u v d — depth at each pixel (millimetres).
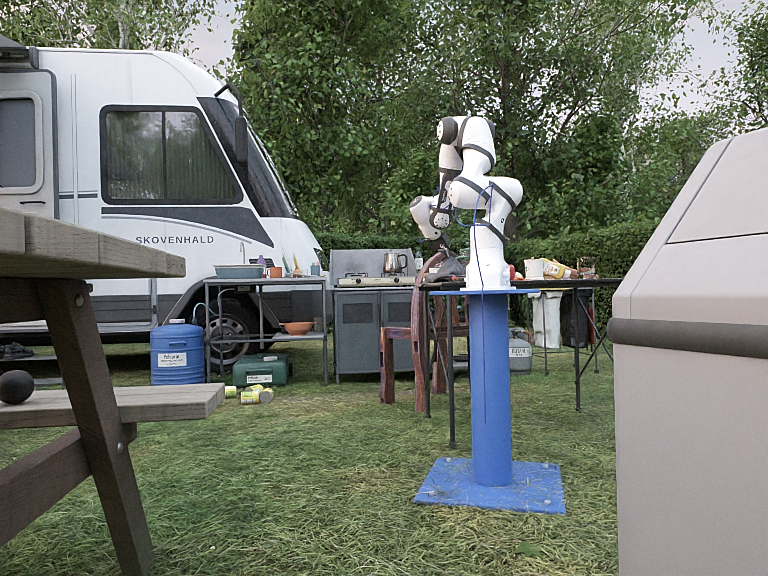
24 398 1177
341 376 4247
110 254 637
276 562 1304
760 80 13941
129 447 2408
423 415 2819
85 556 1337
